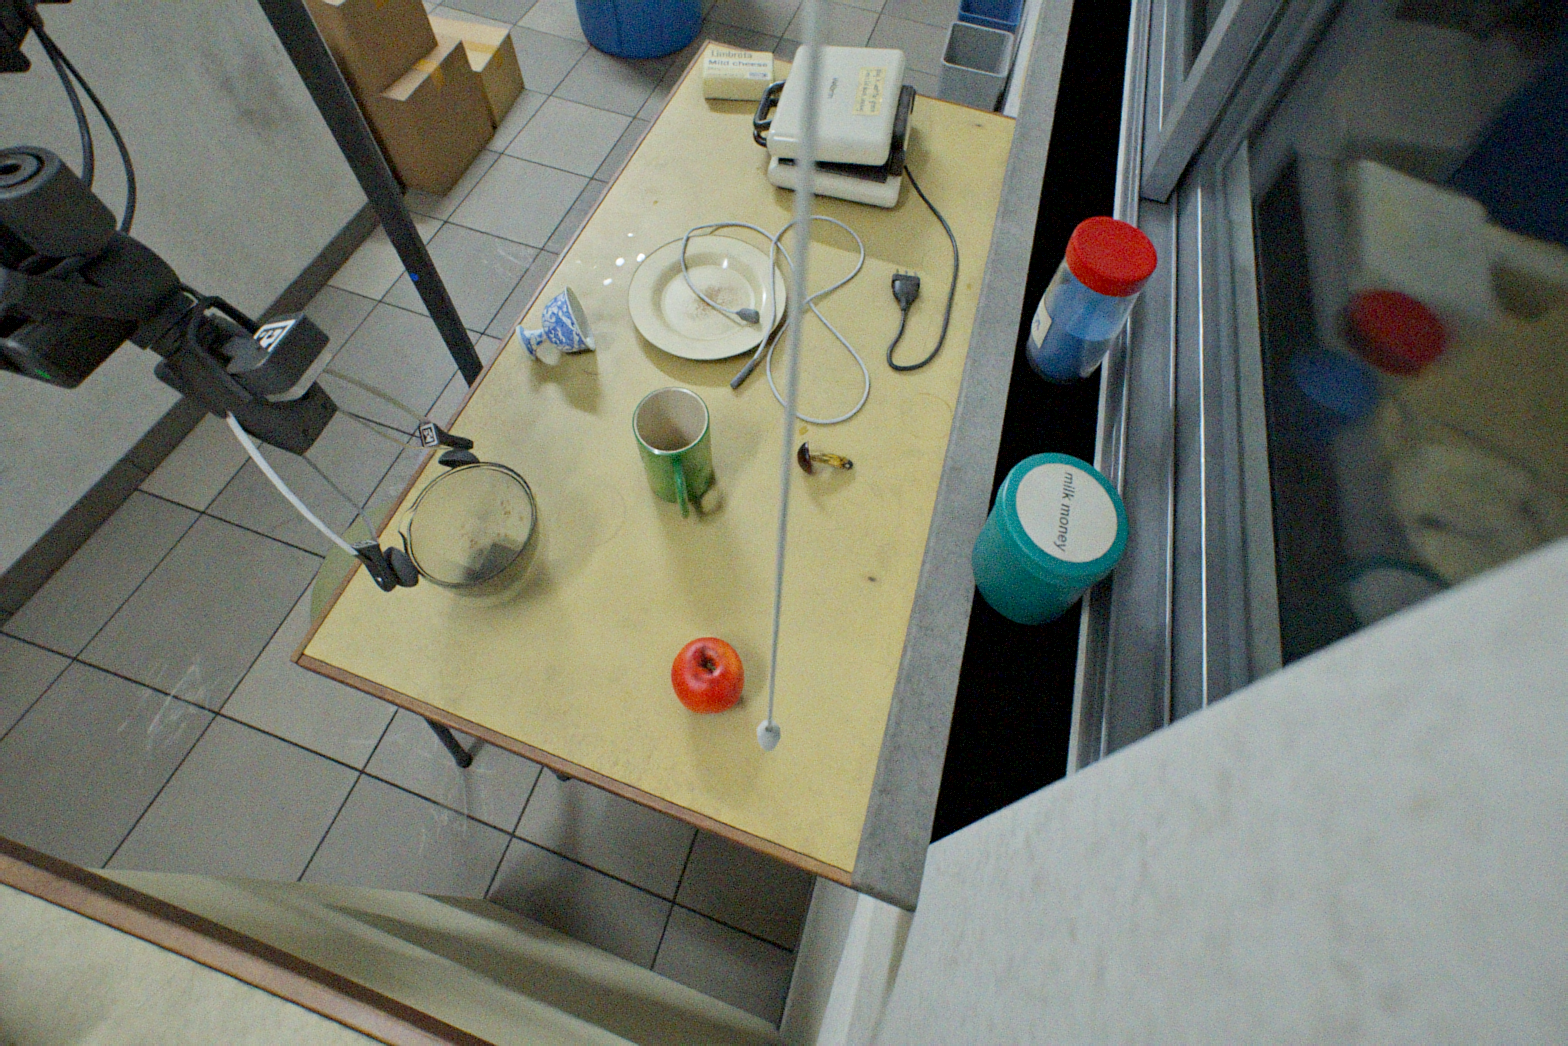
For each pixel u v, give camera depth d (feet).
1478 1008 0.235
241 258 5.394
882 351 2.787
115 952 1.311
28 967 1.298
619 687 2.086
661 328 2.722
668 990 3.341
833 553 2.339
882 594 2.275
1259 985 0.330
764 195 3.224
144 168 4.642
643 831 4.144
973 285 3.000
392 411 5.534
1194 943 0.386
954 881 0.930
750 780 1.976
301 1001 1.283
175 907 1.422
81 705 4.348
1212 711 0.428
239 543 4.919
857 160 3.000
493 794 4.201
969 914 0.821
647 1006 2.684
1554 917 0.220
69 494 4.720
